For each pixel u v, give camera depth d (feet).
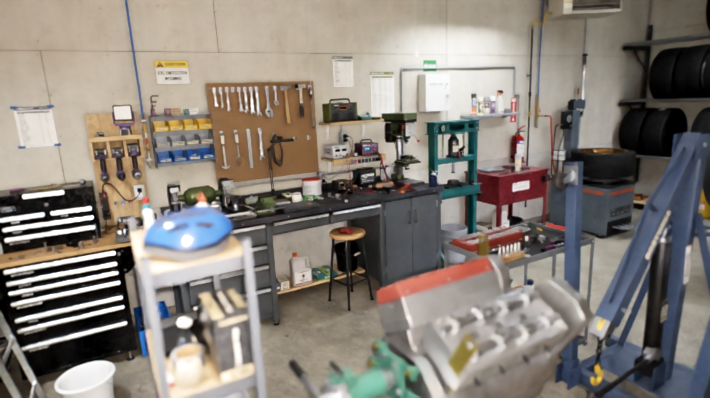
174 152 11.813
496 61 17.045
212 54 11.951
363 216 12.686
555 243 8.899
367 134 14.753
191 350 4.971
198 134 12.038
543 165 19.415
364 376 4.626
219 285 6.053
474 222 15.965
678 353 9.791
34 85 10.171
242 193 12.993
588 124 20.501
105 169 10.812
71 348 9.752
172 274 4.088
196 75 11.841
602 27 19.836
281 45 12.834
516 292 5.136
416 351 5.036
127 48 10.955
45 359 9.540
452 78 16.126
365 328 11.468
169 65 11.472
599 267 14.681
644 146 20.298
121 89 11.038
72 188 9.902
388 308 5.410
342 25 13.665
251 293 4.422
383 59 14.579
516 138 17.824
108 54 10.781
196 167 12.233
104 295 9.902
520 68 17.741
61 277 9.432
